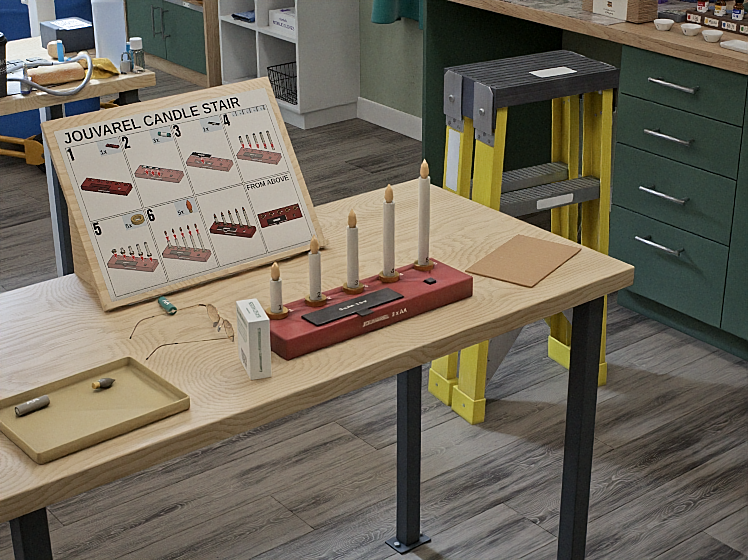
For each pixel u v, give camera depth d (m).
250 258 2.312
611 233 4.059
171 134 2.283
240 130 2.358
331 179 5.313
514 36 4.782
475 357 3.453
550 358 3.868
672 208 3.836
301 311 2.072
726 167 3.640
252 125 2.373
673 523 3.091
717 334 3.907
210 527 3.089
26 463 1.731
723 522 3.092
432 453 3.386
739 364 3.825
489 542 3.027
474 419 3.512
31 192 5.198
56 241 4.250
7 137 5.420
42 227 4.851
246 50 6.345
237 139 2.350
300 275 2.291
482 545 3.017
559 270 2.304
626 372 3.785
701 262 3.801
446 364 3.588
